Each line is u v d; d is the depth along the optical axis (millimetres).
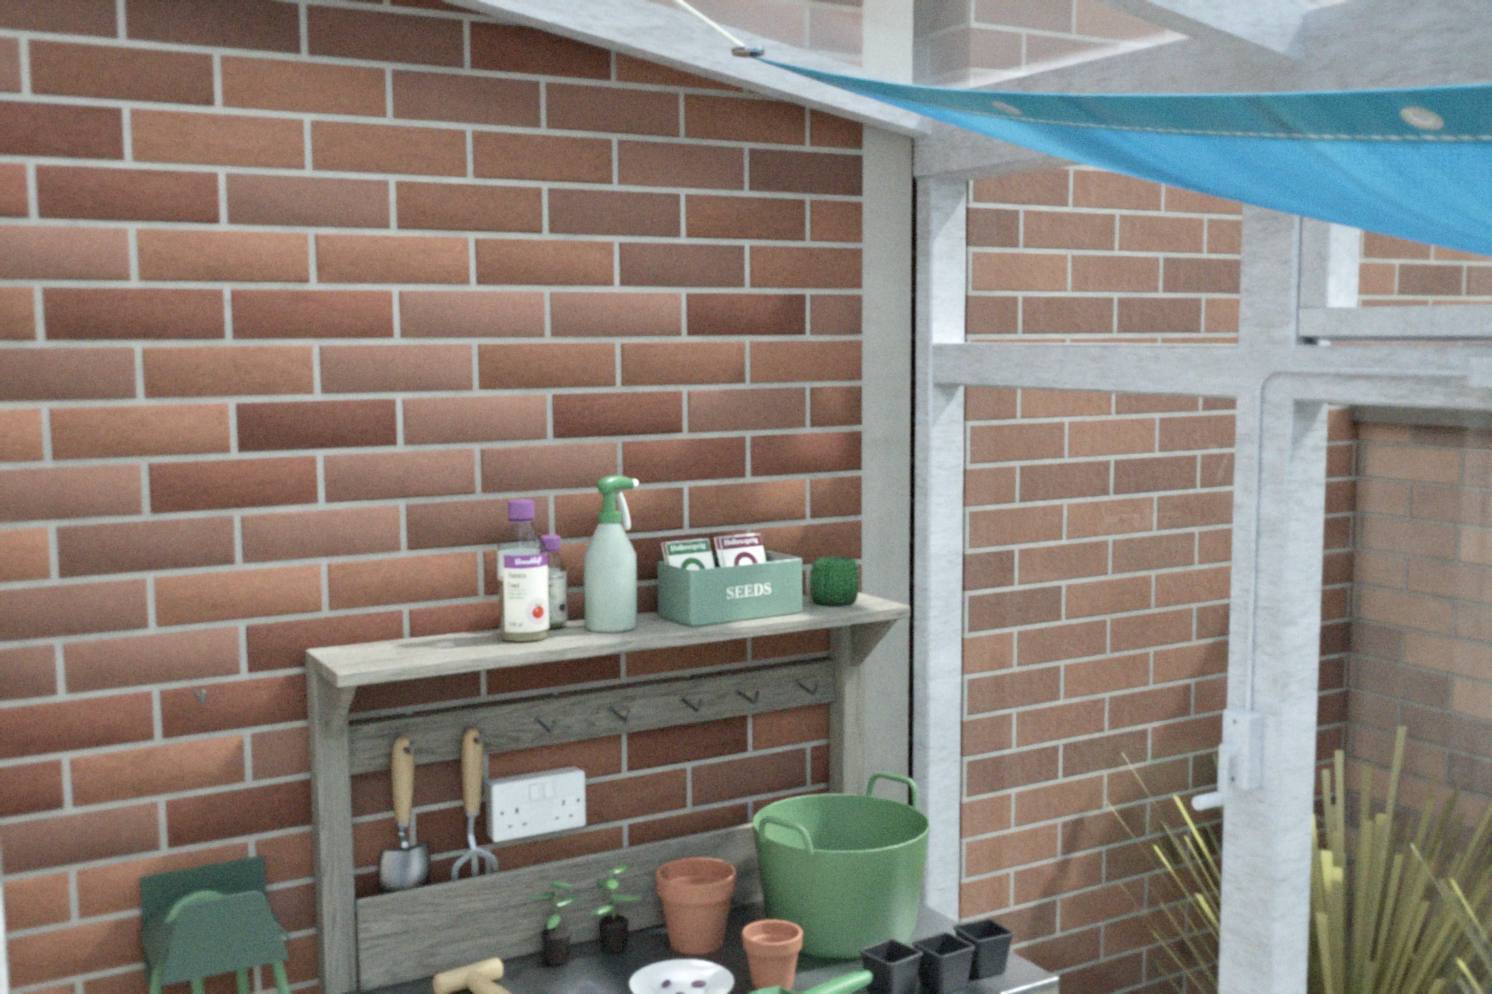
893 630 2551
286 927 2071
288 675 2042
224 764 2008
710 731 2382
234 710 2008
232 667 2001
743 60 2243
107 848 1943
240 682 2009
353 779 2099
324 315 2018
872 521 2507
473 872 2152
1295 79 1799
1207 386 1965
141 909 1977
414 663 1952
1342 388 1782
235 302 1958
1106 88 2076
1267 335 1869
